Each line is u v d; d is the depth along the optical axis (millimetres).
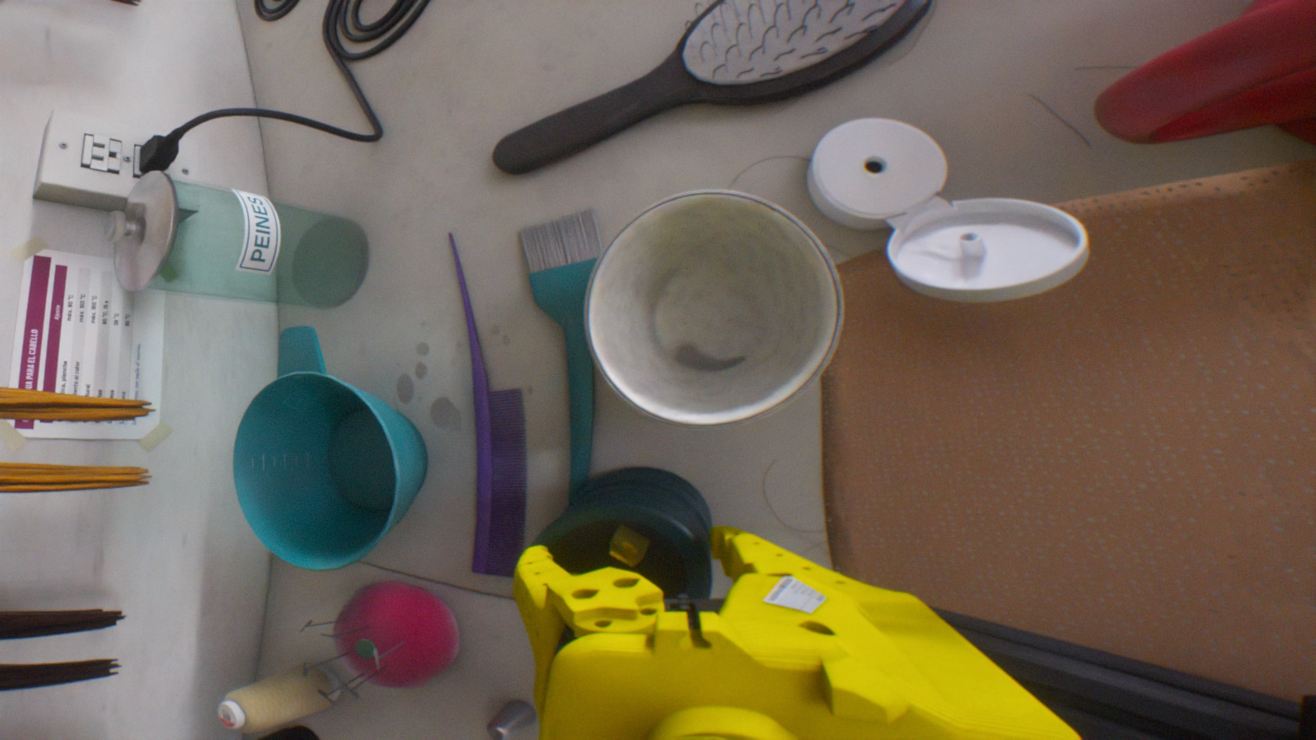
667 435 93
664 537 56
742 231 68
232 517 289
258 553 282
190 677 220
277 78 429
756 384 54
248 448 273
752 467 55
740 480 57
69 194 325
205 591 258
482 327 198
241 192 275
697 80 92
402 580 178
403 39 277
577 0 150
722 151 89
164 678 216
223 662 233
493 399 179
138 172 334
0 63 372
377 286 275
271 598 260
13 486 203
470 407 190
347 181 320
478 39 217
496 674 96
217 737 194
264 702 154
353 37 321
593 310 105
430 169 249
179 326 335
